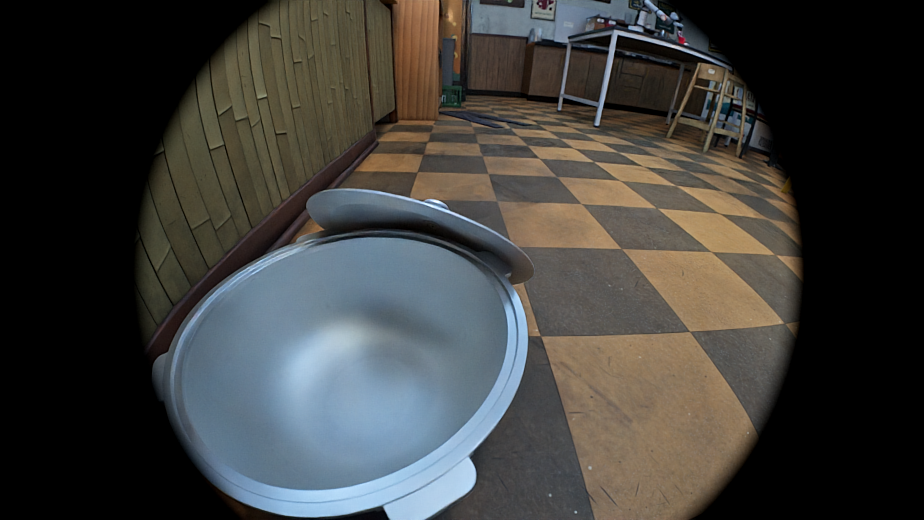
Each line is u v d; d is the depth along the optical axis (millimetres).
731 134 2187
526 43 4717
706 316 564
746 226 980
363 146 1392
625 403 405
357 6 1148
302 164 825
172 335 382
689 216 1003
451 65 3452
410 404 388
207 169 461
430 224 464
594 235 830
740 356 475
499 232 818
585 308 573
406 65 2163
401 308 488
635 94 4654
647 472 325
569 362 465
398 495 172
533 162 1446
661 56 3194
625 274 676
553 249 754
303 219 805
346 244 444
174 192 389
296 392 379
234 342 334
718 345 498
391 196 289
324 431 347
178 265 408
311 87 839
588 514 290
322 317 453
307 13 734
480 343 396
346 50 1088
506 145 1737
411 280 478
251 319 364
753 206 1191
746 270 721
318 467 299
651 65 4385
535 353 477
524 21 4524
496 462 338
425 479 181
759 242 876
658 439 359
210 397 264
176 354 245
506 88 5161
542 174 1287
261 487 169
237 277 350
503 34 4640
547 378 439
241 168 555
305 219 814
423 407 383
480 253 413
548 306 573
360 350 454
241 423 288
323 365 424
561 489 313
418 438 344
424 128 2099
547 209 966
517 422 381
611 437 364
